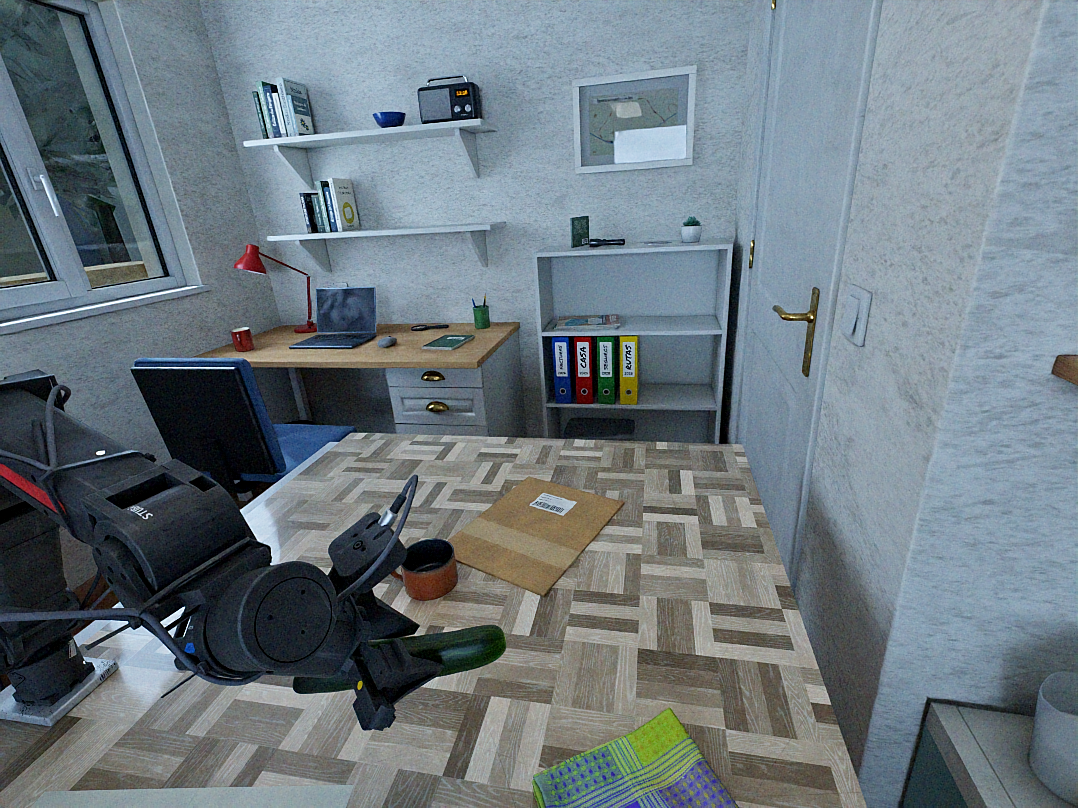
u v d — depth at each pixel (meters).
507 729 0.574
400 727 0.585
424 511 0.993
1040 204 0.516
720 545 0.845
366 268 2.714
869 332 0.815
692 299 2.422
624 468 1.100
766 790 0.502
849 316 0.859
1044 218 0.519
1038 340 0.559
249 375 1.671
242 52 2.444
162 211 2.316
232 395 1.679
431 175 2.474
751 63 1.961
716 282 2.374
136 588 0.321
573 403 2.428
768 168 1.627
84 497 0.336
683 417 2.644
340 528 0.957
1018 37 0.496
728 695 0.597
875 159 0.809
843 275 0.934
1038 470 0.607
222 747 0.577
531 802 0.504
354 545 0.405
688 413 2.631
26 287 1.813
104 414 2.017
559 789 0.498
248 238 2.697
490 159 2.394
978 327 0.565
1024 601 0.669
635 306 2.487
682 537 0.870
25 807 0.534
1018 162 0.507
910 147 0.698
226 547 0.364
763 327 1.633
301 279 2.813
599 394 2.381
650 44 2.112
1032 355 0.565
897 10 0.750
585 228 2.362
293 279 2.823
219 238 2.521
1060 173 0.504
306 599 0.330
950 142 0.603
